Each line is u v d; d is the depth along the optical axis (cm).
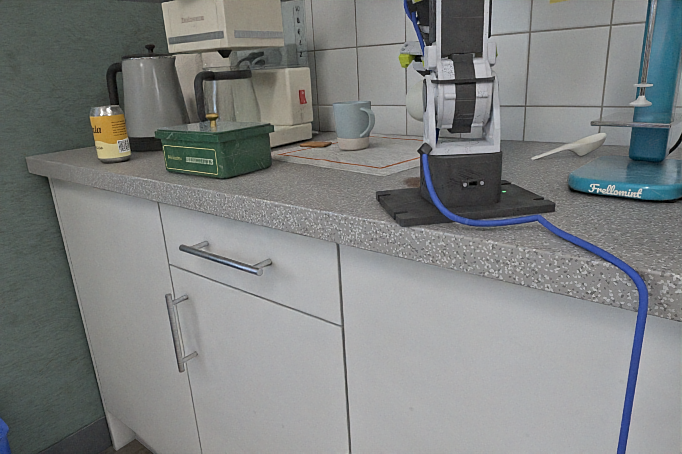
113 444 149.4
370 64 119.5
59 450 139.0
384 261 61.6
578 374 49.5
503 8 96.7
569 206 56.5
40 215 126.2
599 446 50.2
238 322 86.7
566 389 50.8
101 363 136.6
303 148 107.2
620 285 40.9
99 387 143.2
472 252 48.8
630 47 85.3
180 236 91.2
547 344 50.7
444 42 54.1
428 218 52.8
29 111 120.7
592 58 89.4
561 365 50.4
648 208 54.2
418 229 52.2
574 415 51.0
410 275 59.6
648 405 46.0
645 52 57.6
